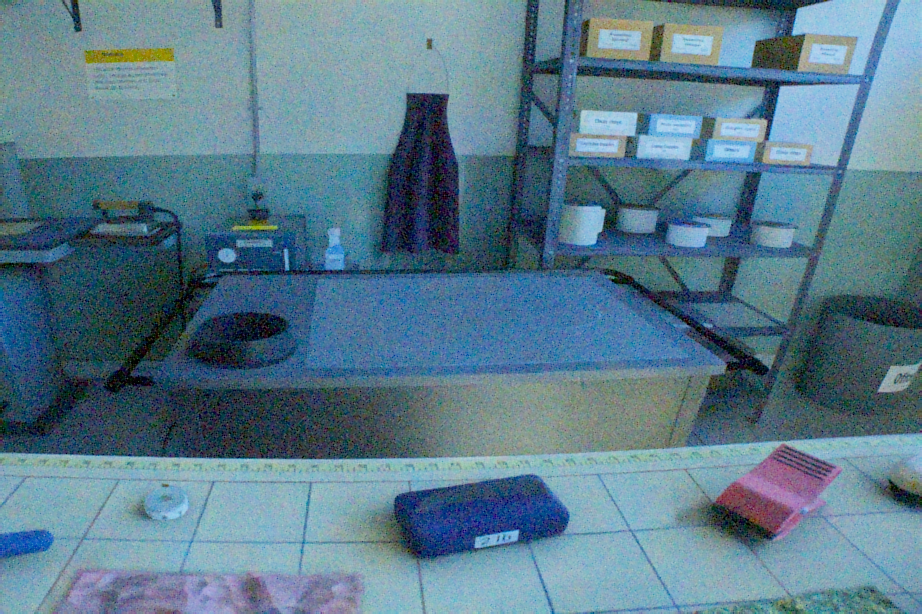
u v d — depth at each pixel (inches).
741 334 76.19
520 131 78.93
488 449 39.91
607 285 55.01
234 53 74.55
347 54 75.45
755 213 88.18
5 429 75.90
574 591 18.53
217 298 49.72
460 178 81.97
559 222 67.87
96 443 75.80
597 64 60.25
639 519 22.16
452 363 38.05
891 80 79.79
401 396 37.34
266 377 35.59
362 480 24.78
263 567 19.48
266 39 74.00
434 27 74.43
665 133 64.95
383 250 85.52
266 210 72.58
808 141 83.40
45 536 18.96
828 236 90.56
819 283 94.35
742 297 94.68
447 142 79.03
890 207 88.82
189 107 77.31
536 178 84.22
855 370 82.39
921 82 80.11
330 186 83.28
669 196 86.33
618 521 22.07
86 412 83.66
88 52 73.11
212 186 82.33
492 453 40.10
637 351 40.07
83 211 82.77
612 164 65.20
